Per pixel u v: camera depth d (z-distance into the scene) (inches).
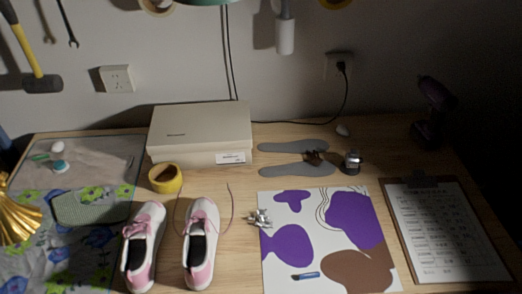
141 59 44.36
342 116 50.96
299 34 43.15
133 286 31.97
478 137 56.43
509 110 52.98
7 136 50.32
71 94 47.29
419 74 45.43
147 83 46.72
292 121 50.15
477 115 53.32
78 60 44.03
